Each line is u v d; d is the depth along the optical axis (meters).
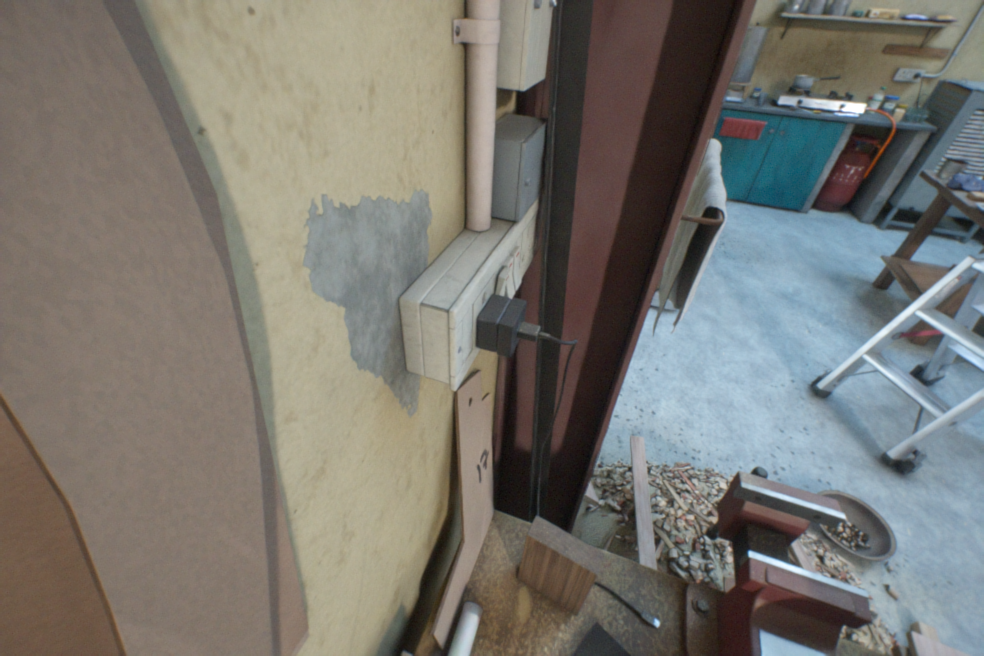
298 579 0.275
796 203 3.872
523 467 1.026
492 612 0.597
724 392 2.112
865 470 1.796
